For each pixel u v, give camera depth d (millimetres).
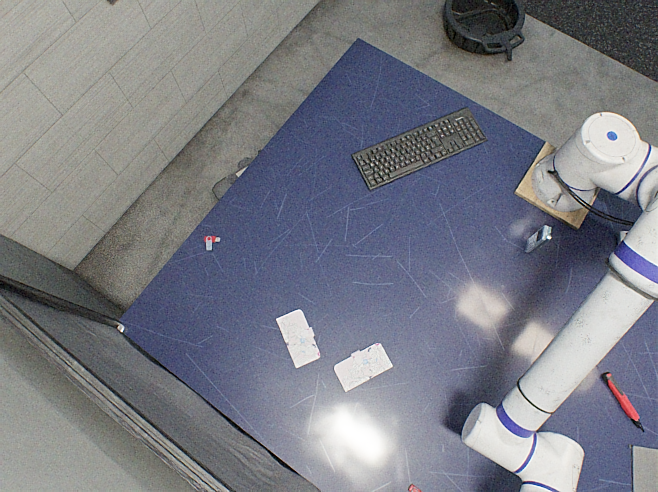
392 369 1308
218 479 659
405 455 1235
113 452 703
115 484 614
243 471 905
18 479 473
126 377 938
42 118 1651
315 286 1389
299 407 1279
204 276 1405
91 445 671
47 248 2060
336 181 1499
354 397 1285
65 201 1990
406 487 1210
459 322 1347
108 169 2109
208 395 1294
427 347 1325
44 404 685
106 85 1817
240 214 1468
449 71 2650
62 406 726
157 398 962
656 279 725
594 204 1458
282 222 1456
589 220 1441
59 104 1679
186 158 2497
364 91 1608
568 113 2548
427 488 1208
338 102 1595
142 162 2291
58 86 1631
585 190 1330
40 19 1431
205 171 2470
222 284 1396
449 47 2705
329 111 1584
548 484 908
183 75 2175
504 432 937
